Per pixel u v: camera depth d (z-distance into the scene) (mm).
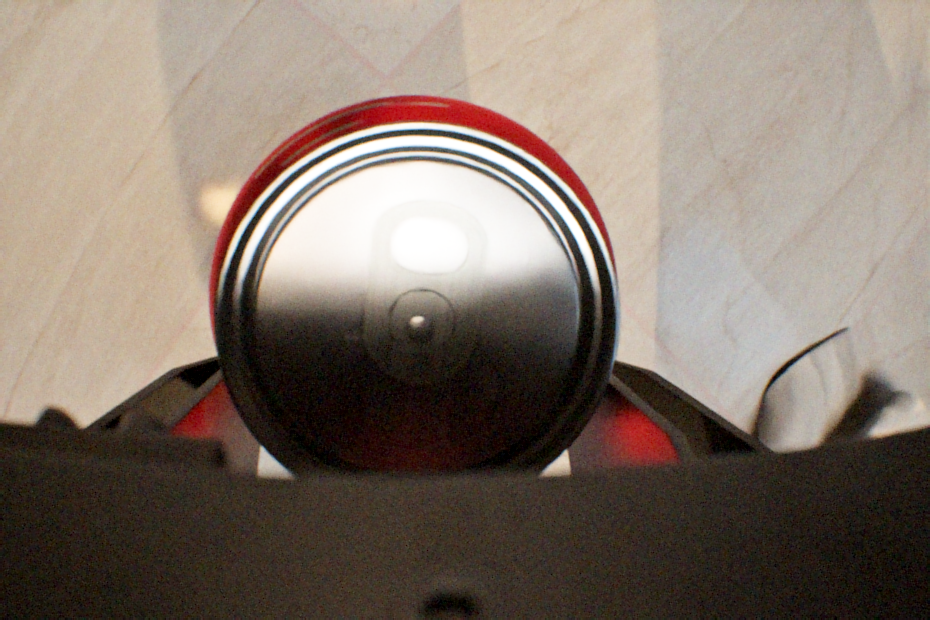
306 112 169
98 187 163
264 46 162
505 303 70
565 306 72
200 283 176
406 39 168
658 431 63
